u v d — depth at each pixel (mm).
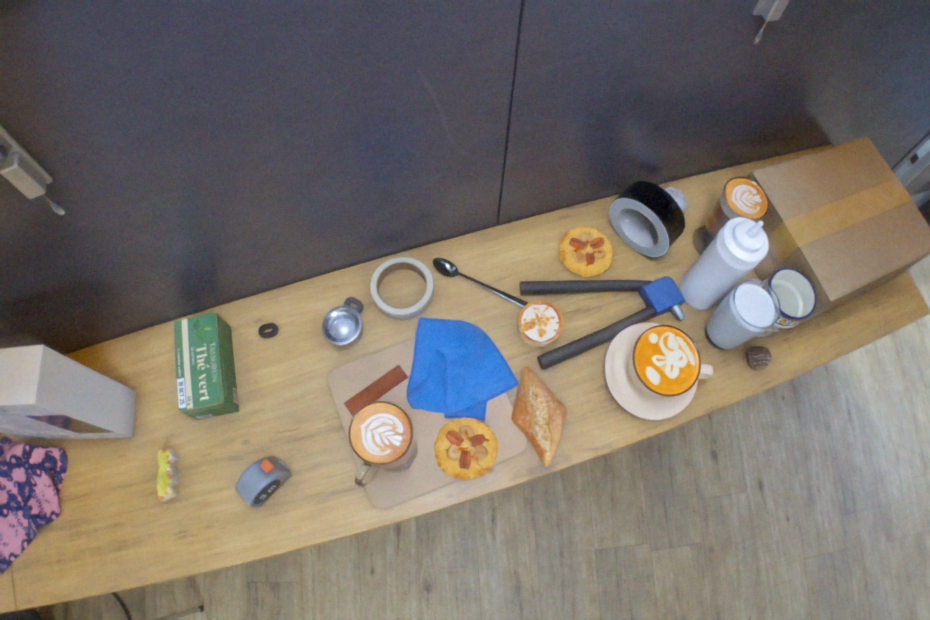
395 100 585
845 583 1623
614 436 789
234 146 564
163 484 719
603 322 855
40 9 340
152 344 831
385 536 1704
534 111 675
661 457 1806
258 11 426
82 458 758
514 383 814
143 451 766
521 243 905
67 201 535
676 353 758
